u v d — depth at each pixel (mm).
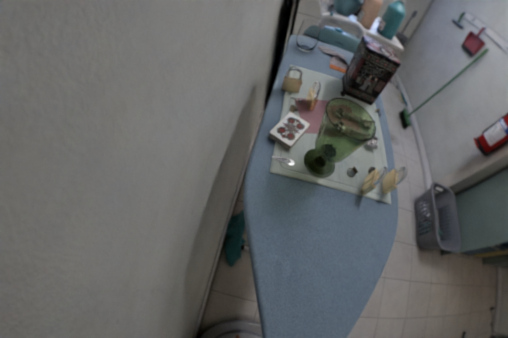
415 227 1291
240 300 1049
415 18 1396
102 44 93
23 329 57
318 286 305
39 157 77
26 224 73
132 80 144
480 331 869
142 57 142
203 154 426
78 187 119
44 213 88
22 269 68
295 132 399
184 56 212
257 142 405
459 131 1062
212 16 228
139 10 106
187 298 595
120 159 166
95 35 83
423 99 1571
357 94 477
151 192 246
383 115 484
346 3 682
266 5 505
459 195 1133
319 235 339
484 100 743
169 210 321
